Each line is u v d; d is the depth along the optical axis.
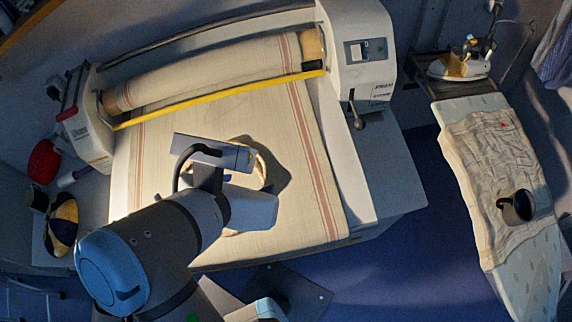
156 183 0.664
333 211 0.586
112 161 0.738
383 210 0.680
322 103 0.710
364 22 0.582
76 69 0.615
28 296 1.364
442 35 0.901
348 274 1.345
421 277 1.281
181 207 0.218
